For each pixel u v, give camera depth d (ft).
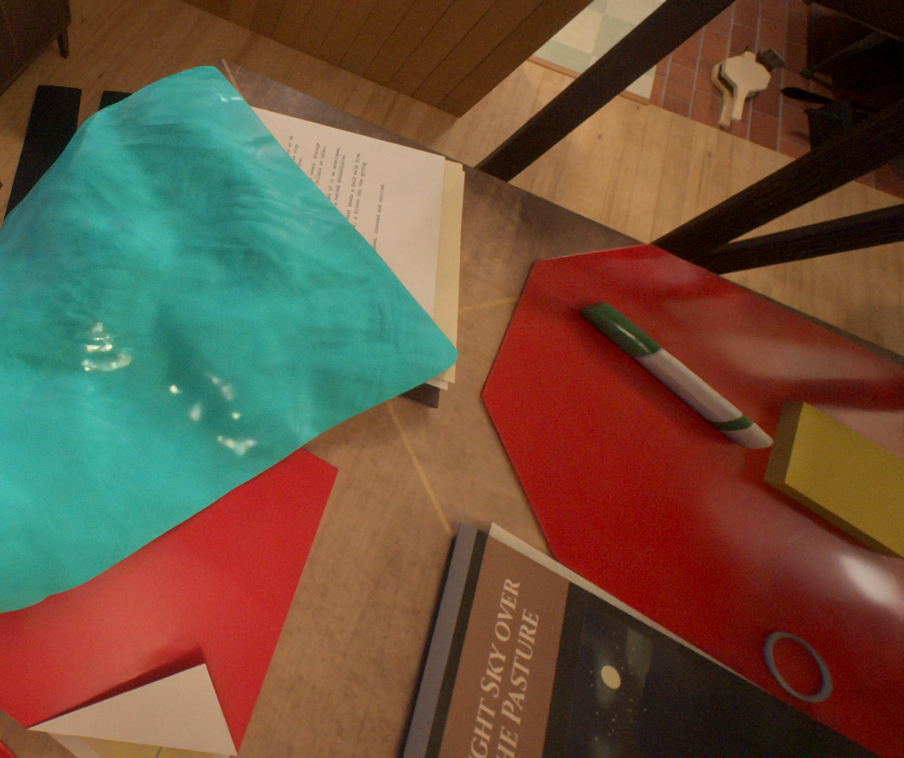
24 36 3.706
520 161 1.228
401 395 0.852
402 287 0.857
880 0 0.740
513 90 4.428
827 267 3.682
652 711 0.645
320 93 4.407
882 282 3.631
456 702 0.649
